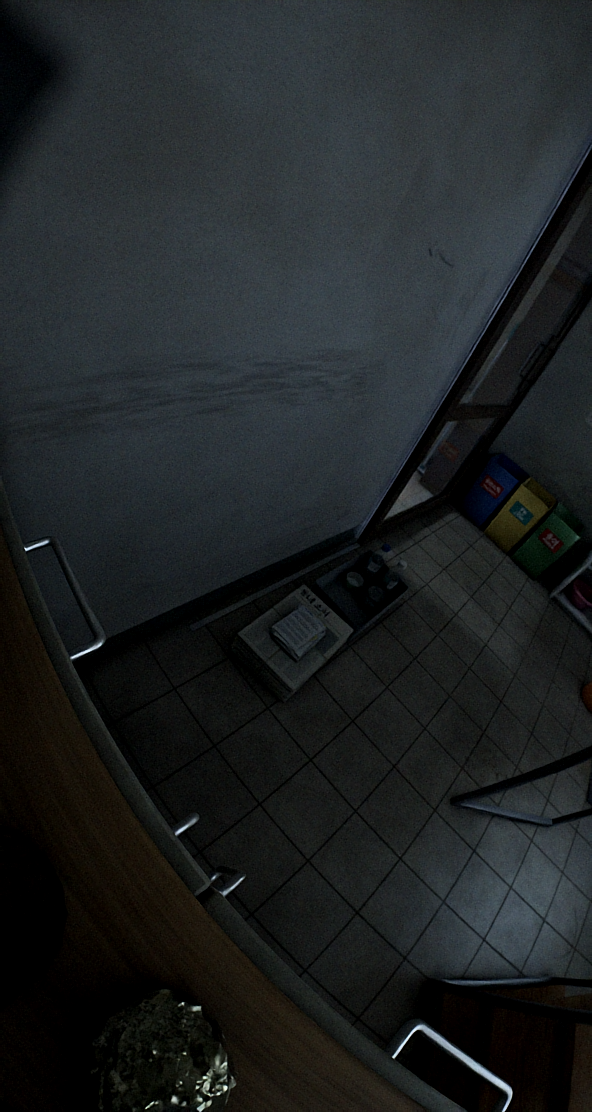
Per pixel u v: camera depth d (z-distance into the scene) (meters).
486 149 0.503
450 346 1.042
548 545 2.028
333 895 0.754
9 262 0.265
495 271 0.874
